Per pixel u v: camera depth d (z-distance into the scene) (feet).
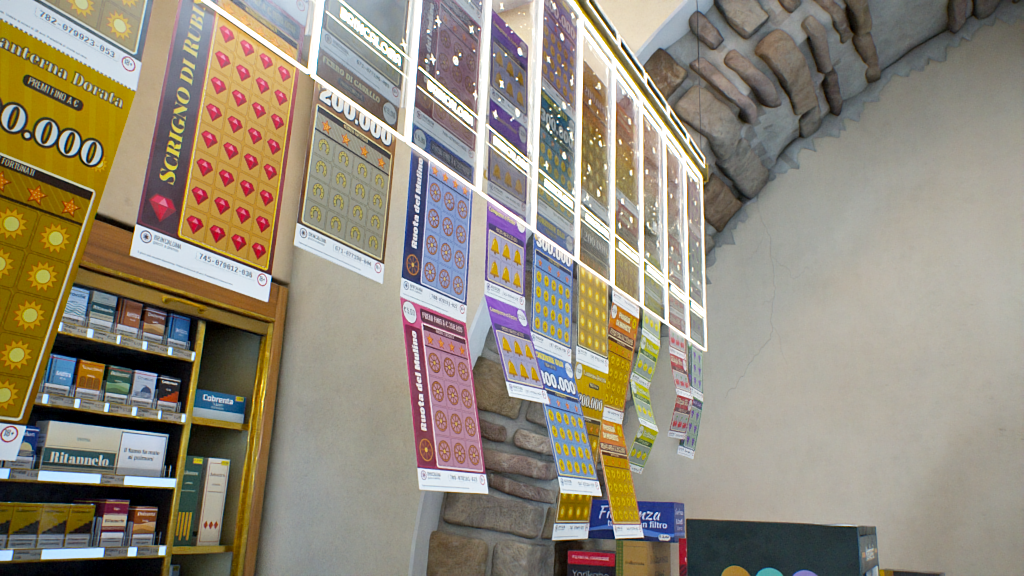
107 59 1.339
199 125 1.497
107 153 1.349
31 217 1.251
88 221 1.331
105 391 5.447
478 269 6.002
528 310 6.102
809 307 6.473
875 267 6.305
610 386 3.375
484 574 5.771
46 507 5.023
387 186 2.004
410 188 2.096
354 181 1.890
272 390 6.560
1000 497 5.515
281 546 6.241
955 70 6.394
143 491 5.932
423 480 1.862
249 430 6.420
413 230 2.090
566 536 2.916
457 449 2.033
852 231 6.462
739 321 6.724
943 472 5.719
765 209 6.865
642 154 3.844
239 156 1.577
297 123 7.226
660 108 4.142
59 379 5.171
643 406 3.665
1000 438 5.604
